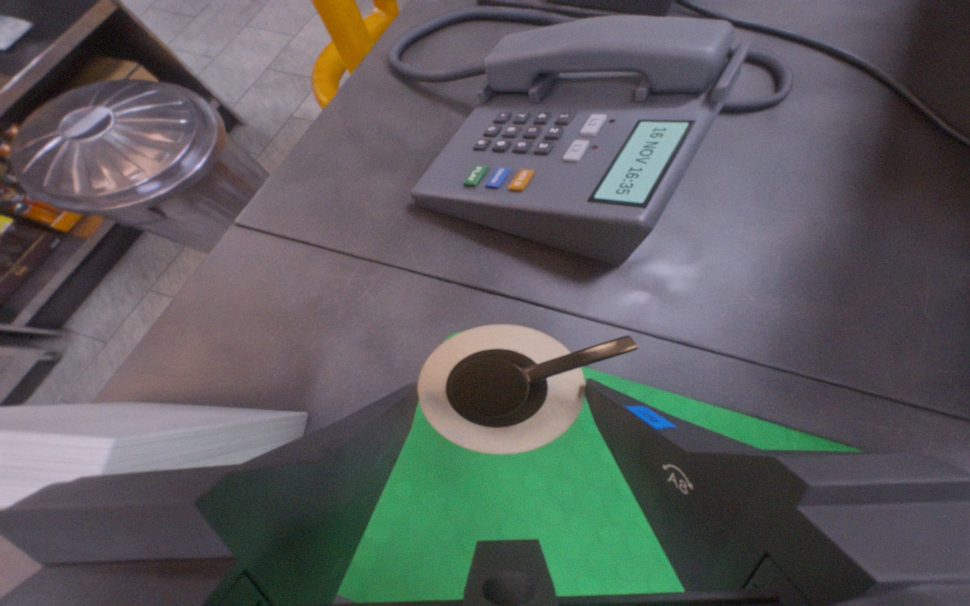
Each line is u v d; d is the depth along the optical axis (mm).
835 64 319
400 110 324
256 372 260
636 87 249
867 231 272
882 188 282
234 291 279
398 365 257
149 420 174
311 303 273
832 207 279
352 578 218
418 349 260
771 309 258
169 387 259
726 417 236
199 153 759
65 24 961
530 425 114
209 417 195
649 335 258
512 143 261
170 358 265
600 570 214
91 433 134
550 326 261
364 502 85
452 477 232
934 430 231
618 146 231
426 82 332
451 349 127
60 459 127
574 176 231
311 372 258
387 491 231
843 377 243
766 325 255
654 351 253
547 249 279
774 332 253
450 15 343
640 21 219
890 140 294
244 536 50
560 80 276
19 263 1117
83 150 711
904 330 250
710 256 272
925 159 288
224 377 260
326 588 71
